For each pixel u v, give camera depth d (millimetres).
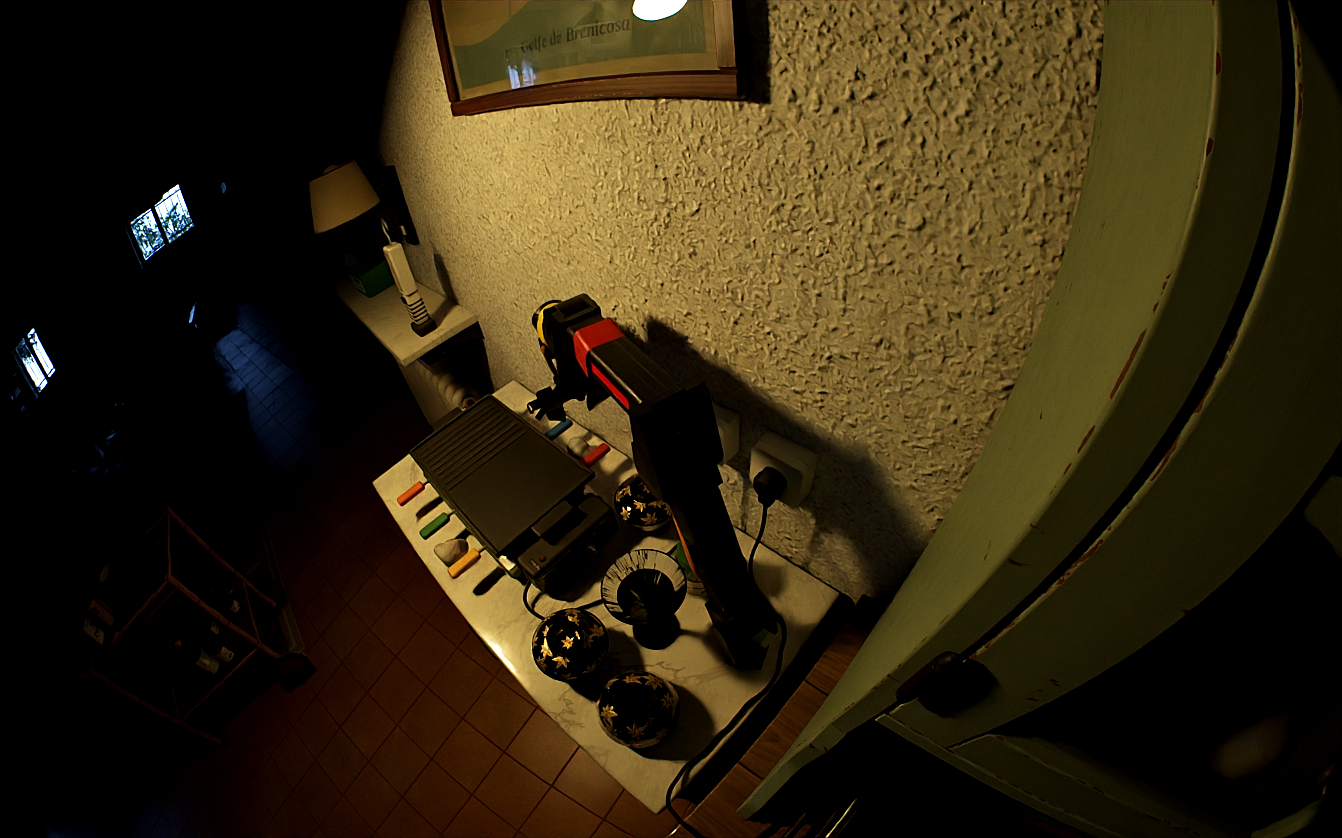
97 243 3147
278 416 2706
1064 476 95
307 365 3148
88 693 957
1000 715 162
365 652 1519
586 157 568
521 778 1205
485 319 1167
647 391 493
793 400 586
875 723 544
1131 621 90
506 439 928
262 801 974
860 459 560
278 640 1520
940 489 491
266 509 2085
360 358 3082
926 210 332
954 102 256
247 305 4686
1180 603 73
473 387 1477
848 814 434
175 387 3459
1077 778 140
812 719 535
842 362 497
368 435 2443
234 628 1111
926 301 383
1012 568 122
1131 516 81
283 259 3843
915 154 307
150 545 1015
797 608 730
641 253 617
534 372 1133
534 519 777
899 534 582
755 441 690
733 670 668
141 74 1178
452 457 904
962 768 216
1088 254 150
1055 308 226
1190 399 61
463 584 807
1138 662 189
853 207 379
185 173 4160
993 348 357
